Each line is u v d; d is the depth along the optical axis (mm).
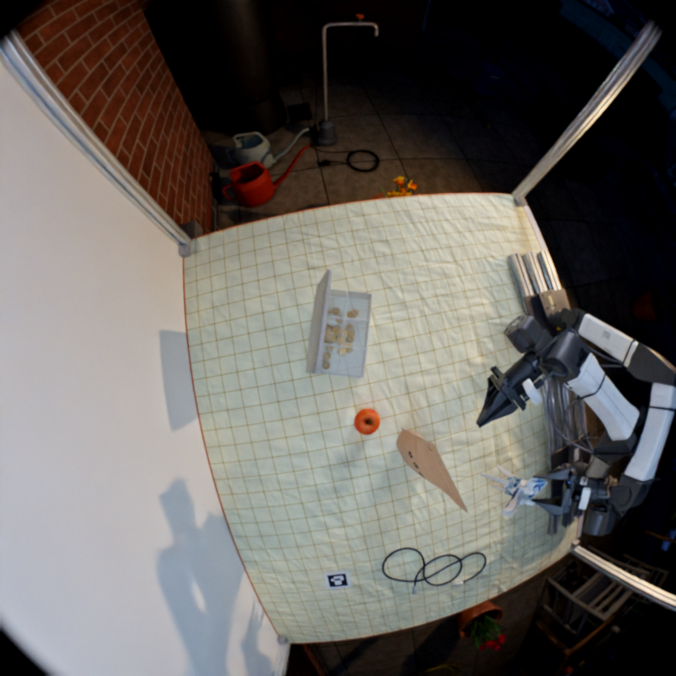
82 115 354
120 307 410
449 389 659
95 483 250
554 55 2506
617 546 1205
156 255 562
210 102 1905
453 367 668
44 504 145
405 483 620
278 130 1805
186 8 570
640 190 1942
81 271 306
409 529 598
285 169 1731
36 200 188
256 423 642
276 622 531
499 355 673
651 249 1758
